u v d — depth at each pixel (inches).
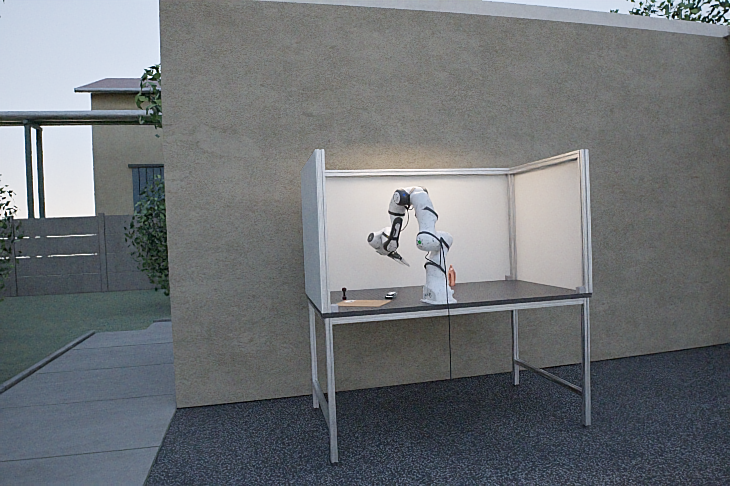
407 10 148.96
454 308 104.43
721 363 155.88
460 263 141.86
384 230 126.21
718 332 177.79
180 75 134.83
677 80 171.74
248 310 140.07
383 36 147.43
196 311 136.91
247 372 140.28
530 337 160.08
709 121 175.24
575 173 115.22
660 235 170.97
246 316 139.98
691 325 174.83
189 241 136.19
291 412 131.61
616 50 165.77
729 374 144.38
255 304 140.48
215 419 128.10
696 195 174.32
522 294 113.35
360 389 148.86
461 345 154.72
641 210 168.97
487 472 94.69
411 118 149.81
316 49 143.05
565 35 161.23
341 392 146.73
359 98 146.13
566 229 119.72
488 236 143.53
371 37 146.62
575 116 162.48
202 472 98.91
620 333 167.90
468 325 155.12
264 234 140.71
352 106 145.71
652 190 169.89
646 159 169.12
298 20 141.73
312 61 142.85
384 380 149.34
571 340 163.56
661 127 170.39
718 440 101.65
